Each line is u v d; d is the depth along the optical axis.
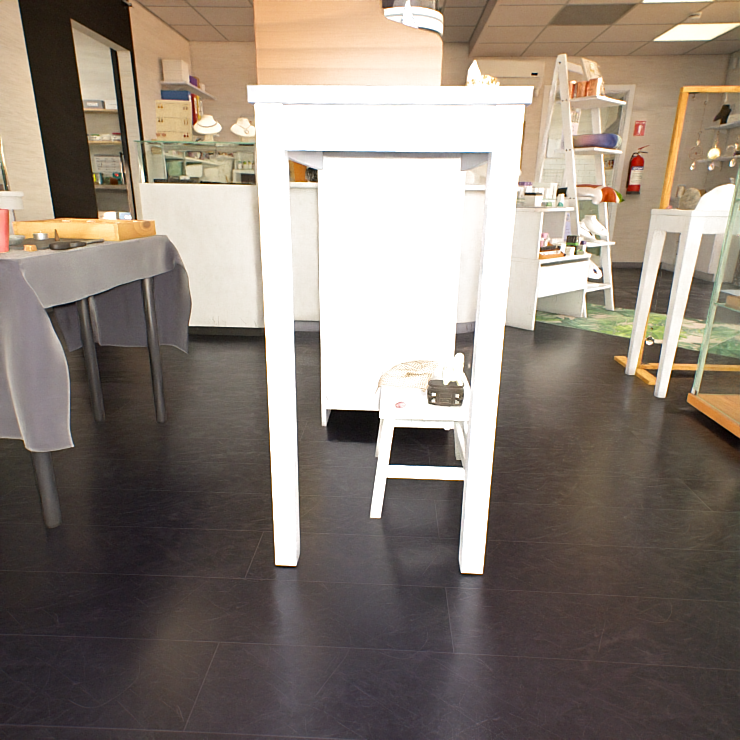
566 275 3.760
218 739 0.887
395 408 1.445
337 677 1.000
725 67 6.371
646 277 2.580
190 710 0.936
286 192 1.053
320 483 1.668
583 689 0.986
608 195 3.963
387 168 1.797
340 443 1.940
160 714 0.928
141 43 5.351
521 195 3.641
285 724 0.912
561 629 1.119
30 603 1.174
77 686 0.980
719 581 1.270
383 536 1.412
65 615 1.142
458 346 3.233
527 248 3.538
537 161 6.742
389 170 1.798
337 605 1.174
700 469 1.793
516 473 1.746
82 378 2.586
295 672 1.010
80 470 1.732
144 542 1.378
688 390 2.534
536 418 2.186
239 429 2.046
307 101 0.981
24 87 3.713
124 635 1.091
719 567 1.318
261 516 1.494
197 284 3.302
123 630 1.103
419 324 1.947
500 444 1.950
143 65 5.398
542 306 4.249
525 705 0.953
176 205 3.170
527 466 1.793
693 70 6.393
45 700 0.954
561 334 3.551
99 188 5.931
